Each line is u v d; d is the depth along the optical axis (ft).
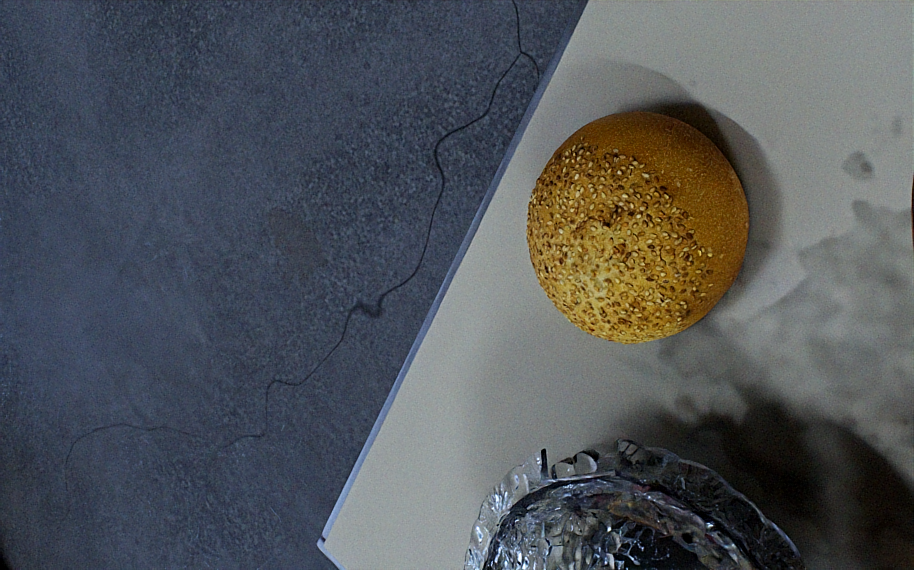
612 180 1.136
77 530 6.445
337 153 4.725
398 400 1.519
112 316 5.880
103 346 5.975
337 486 5.083
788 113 1.130
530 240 1.233
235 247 5.211
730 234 1.126
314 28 4.679
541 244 1.205
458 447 1.470
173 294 5.545
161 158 5.417
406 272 4.612
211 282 5.357
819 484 1.180
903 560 1.140
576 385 1.341
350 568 1.635
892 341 1.108
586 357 1.326
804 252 1.145
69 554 6.542
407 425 1.517
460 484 1.479
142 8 5.307
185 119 5.263
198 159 5.258
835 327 1.140
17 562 6.916
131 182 5.588
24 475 6.687
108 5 5.453
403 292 4.641
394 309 4.687
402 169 4.528
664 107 1.210
